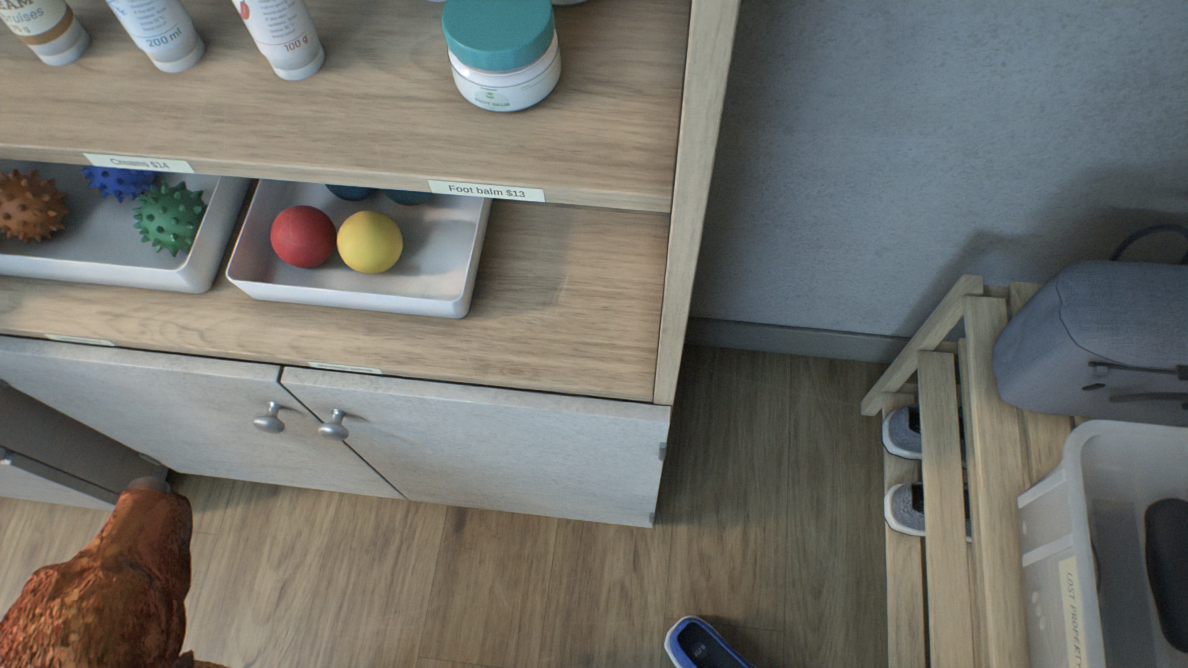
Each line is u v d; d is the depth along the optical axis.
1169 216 0.957
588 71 0.531
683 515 1.319
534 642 1.239
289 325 0.790
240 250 0.779
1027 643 0.794
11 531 1.327
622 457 0.888
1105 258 1.057
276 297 0.785
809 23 0.758
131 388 0.872
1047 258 1.074
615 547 1.299
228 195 0.816
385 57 0.540
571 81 0.528
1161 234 0.992
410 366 0.769
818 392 1.406
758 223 1.082
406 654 1.235
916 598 1.137
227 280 0.814
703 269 1.214
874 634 1.233
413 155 0.504
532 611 1.259
